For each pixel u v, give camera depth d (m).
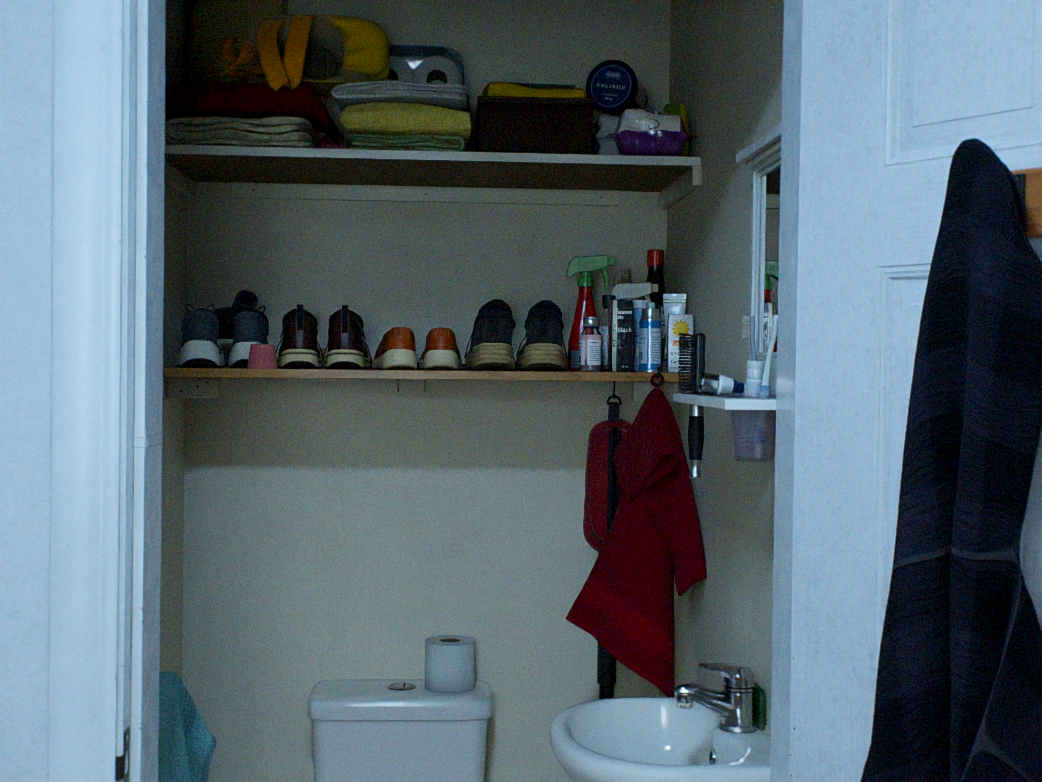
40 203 1.530
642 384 2.779
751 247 2.092
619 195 2.968
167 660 2.791
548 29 2.970
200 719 2.478
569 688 2.999
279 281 2.948
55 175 1.514
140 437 1.578
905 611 1.245
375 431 2.966
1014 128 1.330
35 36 1.527
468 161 2.579
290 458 2.957
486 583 2.985
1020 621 1.195
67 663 1.524
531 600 2.991
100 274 1.524
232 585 2.955
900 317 1.439
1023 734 1.188
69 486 1.520
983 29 1.351
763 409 1.731
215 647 2.955
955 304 1.252
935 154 1.400
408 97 2.590
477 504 2.981
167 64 2.713
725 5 2.406
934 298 1.263
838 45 1.499
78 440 1.520
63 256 1.515
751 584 2.147
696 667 2.589
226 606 2.955
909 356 1.422
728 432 2.330
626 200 2.986
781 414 1.692
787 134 1.682
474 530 2.981
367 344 2.961
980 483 1.217
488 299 2.974
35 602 1.538
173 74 2.774
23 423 1.534
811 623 1.529
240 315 2.607
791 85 1.666
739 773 1.831
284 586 2.961
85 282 1.518
